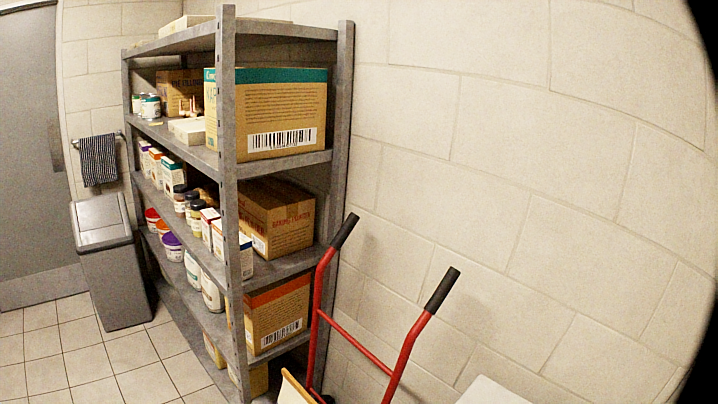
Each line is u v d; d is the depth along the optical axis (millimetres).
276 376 1501
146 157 1823
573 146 491
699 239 197
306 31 849
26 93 1558
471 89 668
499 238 678
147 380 1530
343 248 1152
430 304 659
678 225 264
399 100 844
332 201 1089
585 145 466
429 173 818
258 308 1094
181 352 1763
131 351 1714
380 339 1078
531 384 601
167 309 1960
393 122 878
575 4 390
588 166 467
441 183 793
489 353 721
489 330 719
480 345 745
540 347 587
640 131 341
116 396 1384
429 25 708
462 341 795
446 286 656
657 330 286
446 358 846
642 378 289
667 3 161
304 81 916
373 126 938
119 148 1984
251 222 1152
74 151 1804
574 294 514
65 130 1728
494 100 627
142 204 2194
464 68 667
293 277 1171
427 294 883
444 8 659
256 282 1022
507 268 668
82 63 1665
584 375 462
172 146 1116
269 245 1099
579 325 496
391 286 997
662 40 222
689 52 152
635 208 374
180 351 1770
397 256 957
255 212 1114
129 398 1391
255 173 898
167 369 1626
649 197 339
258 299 1079
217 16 683
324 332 1284
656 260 320
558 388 526
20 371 1334
